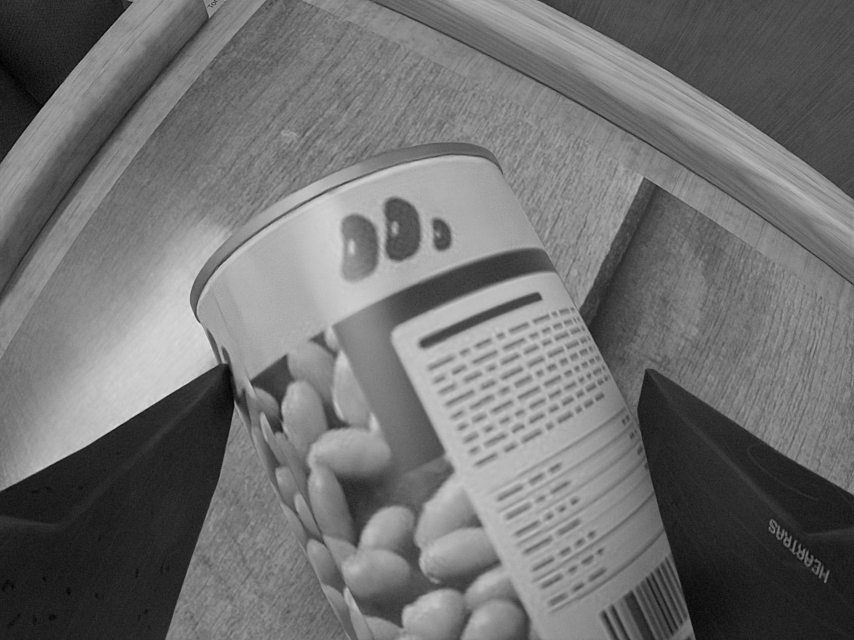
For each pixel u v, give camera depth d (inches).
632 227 7.68
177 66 7.98
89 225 7.31
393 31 8.24
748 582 3.24
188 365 7.00
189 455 4.21
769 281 7.63
